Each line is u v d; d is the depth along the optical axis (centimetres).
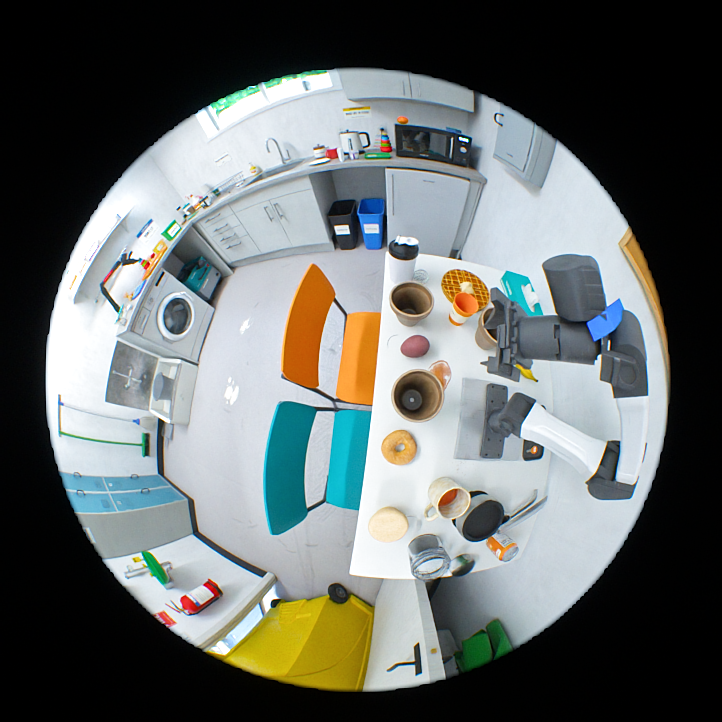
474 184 62.2
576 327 10.2
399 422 47.4
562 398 38.2
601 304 5.7
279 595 89.8
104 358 60.8
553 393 43.1
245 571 88.4
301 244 144.8
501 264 72.6
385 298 55.8
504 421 31.3
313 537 105.6
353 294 143.3
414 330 52.3
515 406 30.3
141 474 96.2
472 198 74.1
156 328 95.8
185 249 116.2
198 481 124.2
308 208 105.5
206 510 116.8
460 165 58.4
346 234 136.6
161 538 61.3
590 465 12.0
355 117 42.1
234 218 103.3
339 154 60.9
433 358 49.9
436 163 58.5
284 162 82.3
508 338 17.3
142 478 92.1
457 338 50.3
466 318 45.5
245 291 162.3
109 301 49.6
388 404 48.7
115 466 62.1
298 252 162.1
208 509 117.0
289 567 99.4
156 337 97.5
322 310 67.6
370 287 143.1
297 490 54.0
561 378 39.3
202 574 58.6
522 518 29.1
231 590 58.3
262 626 40.9
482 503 32.7
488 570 42.5
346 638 38.8
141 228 54.4
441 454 44.1
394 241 43.4
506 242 62.1
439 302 53.5
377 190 123.1
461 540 36.9
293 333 53.6
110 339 65.8
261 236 130.6
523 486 37.5
